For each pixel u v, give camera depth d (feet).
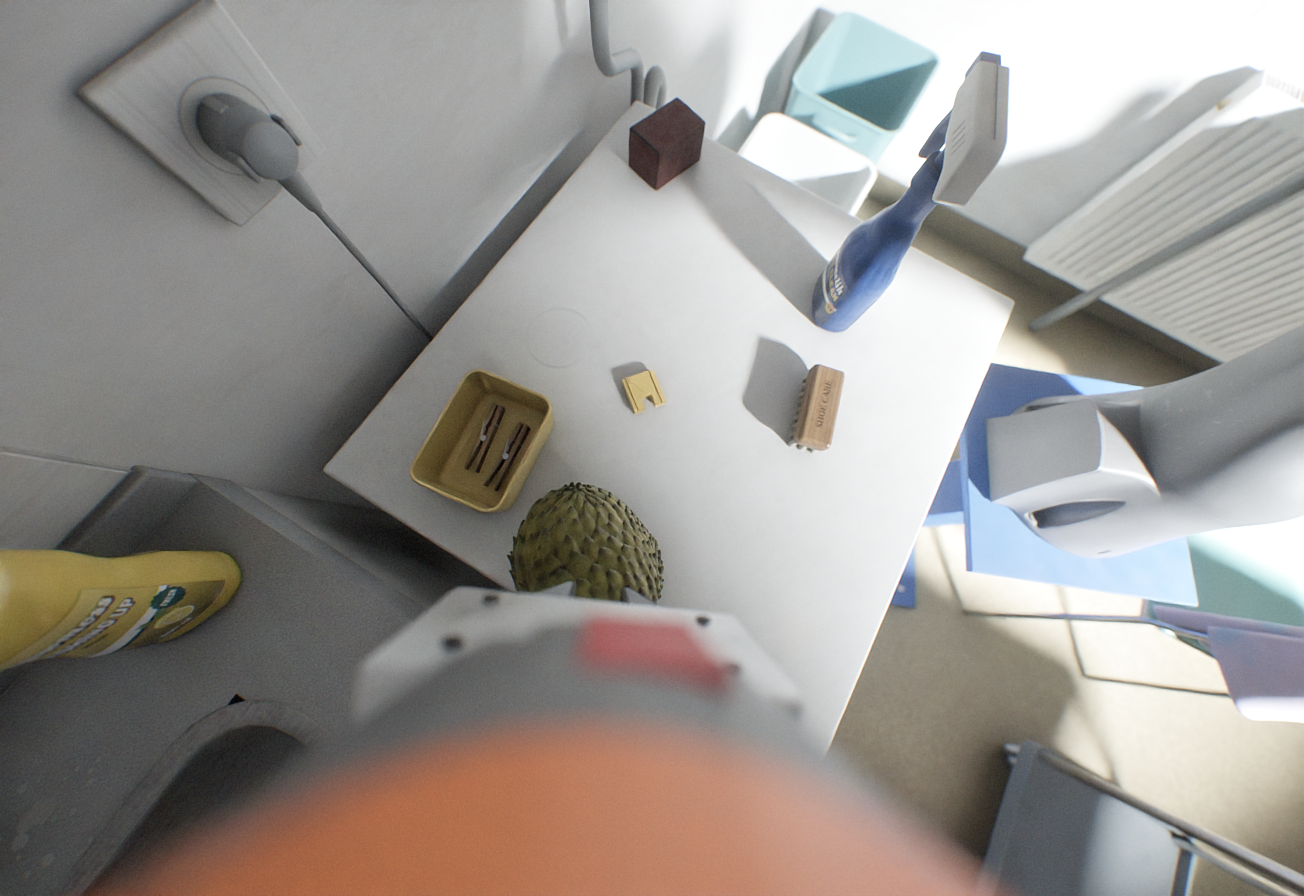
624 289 1.571
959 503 2.483
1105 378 4.874
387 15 0.973
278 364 1.190
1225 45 3.055
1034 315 5.023
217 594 1.000
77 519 0.939
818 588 1.351
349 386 1.458
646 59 1.982
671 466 1.417
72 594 0.730
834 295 1.422
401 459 1.363
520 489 1.334
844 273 1.353
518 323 1.508
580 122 1.800
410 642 0.379
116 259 0.797
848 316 1.460
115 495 0.976
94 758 0.959
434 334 1.701
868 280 1.299
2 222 0.665
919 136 4.492
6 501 0.820
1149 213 3.823
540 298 1.538
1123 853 3.381
